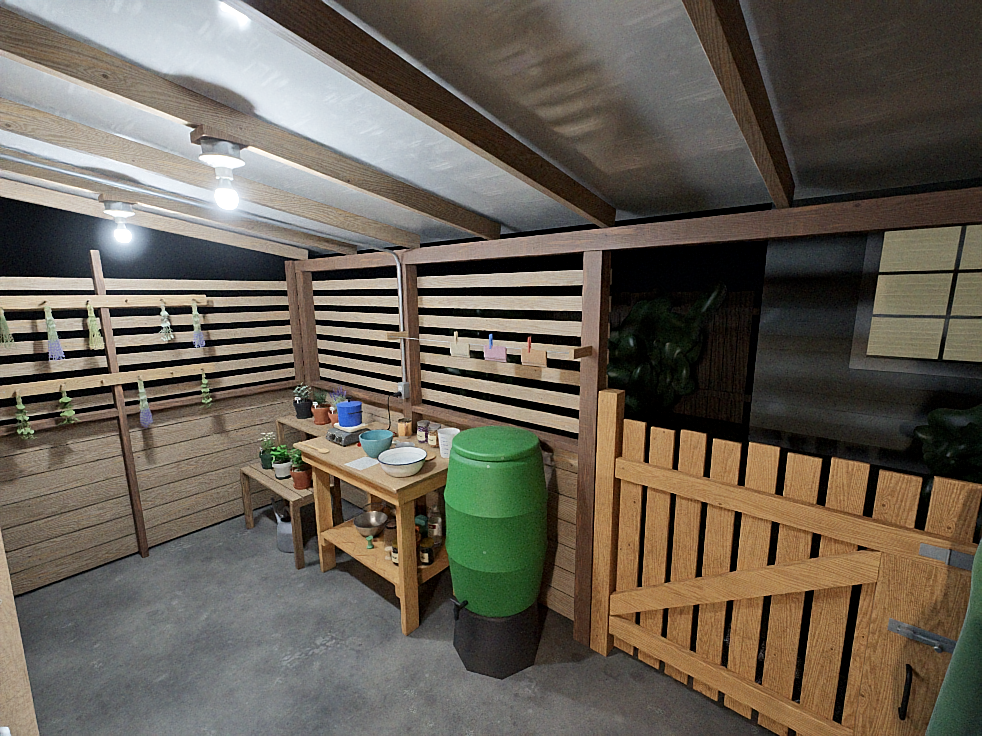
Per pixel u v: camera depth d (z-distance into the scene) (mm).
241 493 3504
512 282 2285
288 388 3701
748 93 879
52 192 2438
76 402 2705
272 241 3393
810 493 1533
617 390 1965
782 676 1678
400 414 3071
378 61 948
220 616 2437
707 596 1782
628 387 4166
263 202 1988
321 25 848
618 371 4194
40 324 2553
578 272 2034
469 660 2063
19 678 1034
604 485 2007
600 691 1961
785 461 4529
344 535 2716
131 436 2928
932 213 1224
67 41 1035
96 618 2437
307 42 834
